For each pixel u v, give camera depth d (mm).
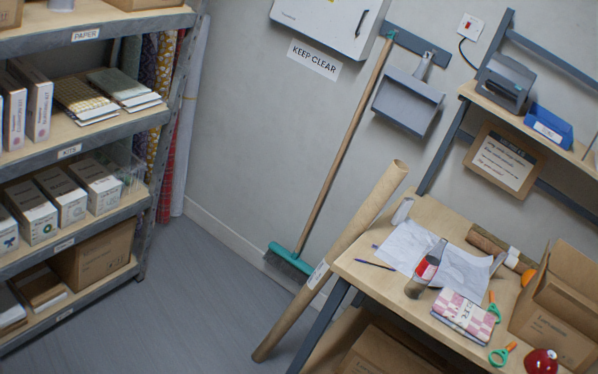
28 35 1037
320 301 2452
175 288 2276
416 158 1988
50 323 1727
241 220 2567
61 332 1809
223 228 2630
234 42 2252
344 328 2135
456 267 1612
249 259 2605
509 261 1698
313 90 2127
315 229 2348
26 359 1623
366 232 1611
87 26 1194
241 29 2211
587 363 1282
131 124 1598
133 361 1847
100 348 1831
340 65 2026
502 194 1846
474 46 1727
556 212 1748
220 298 2329
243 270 2549
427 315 1360
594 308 1445
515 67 1476
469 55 1748
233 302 2337
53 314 1738
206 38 2261
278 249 2392
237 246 2619
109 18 1286
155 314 2100
